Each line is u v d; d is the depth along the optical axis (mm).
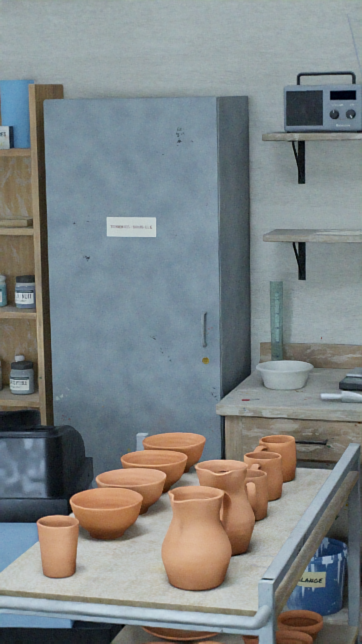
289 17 4611
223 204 4392
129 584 2562
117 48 4784
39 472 3479
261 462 3045
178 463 3109
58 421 4588
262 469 3047
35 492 3488
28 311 4756
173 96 4758
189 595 2500
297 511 2988
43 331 4725
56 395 4576
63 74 4850
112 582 2574
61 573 2596
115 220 4427
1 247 4988
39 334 4728
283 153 4687
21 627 3543
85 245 4468
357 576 3336
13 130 4771
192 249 4375
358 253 4672
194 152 4325
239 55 4675
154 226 4396
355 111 4440
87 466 3781
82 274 4486
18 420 3564
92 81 4826
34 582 2581
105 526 2788
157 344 4455
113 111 4374
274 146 4692
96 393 4537
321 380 4532
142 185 4386
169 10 4715
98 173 4418
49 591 2533
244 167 4651
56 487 3494
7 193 4949
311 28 4598
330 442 4151
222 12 4668
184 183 4349
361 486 4795
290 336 4779
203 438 3326
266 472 3047
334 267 4701
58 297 4520
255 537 2819
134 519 2822
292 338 4779
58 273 4507
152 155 4362
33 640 3546
